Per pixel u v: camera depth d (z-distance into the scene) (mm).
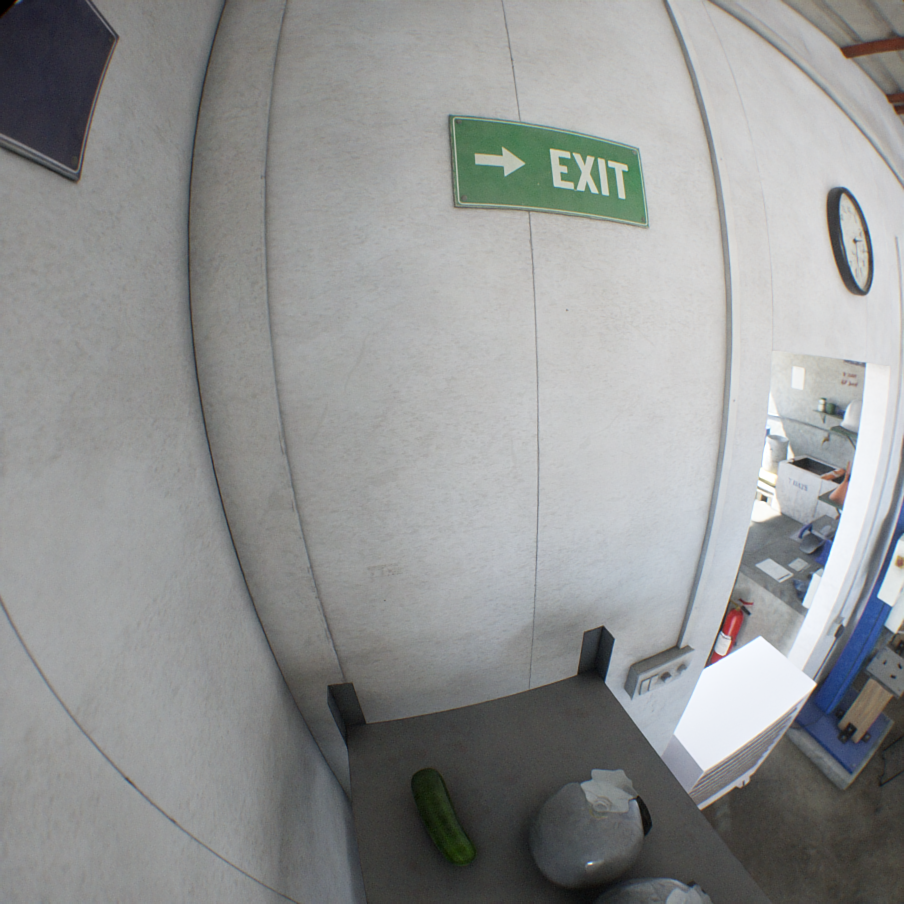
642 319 539
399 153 397
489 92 389
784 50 395
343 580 541
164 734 201
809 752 1205
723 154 469
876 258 690
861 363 2992
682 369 581
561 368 530
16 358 117
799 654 1323
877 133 572
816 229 587
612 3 347
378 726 535
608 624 703
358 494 511
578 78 401
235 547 477
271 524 481
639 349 551
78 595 159
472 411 517
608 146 442
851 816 683
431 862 315
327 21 296
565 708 550
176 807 167
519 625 643
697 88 424
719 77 429
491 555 587
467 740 508
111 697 159
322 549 520
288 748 465
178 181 301
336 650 573
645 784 388
